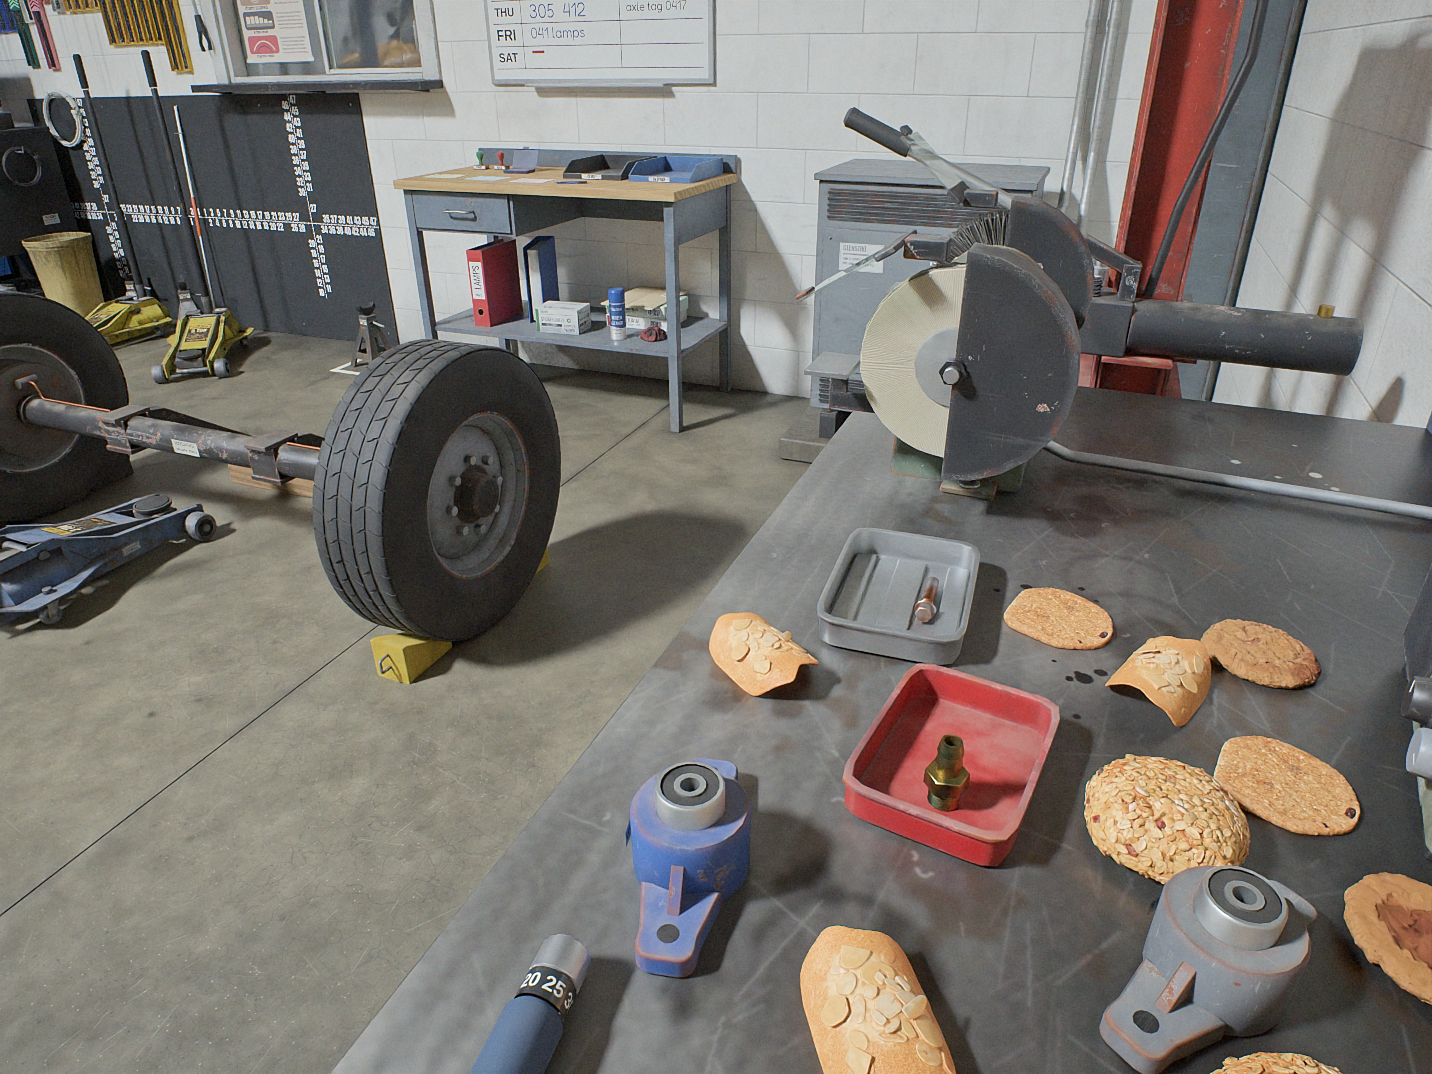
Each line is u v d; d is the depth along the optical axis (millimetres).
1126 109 3060
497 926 518
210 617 2449
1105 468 1085
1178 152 1391
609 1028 462
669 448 3482
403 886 1648
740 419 3753
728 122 3593
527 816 1802
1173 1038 436
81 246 4890
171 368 4269
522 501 2448
